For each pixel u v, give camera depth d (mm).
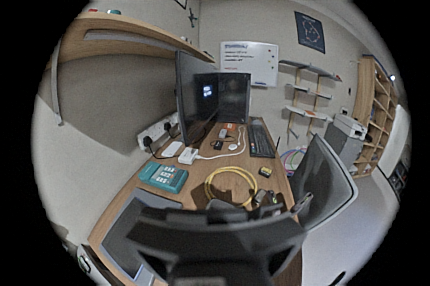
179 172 395
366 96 430
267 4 462
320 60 655
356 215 392
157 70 475
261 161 510
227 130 819
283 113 1074
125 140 360
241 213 56
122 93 305
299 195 437
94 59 119
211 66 530
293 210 170
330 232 455
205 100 515
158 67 475
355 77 515
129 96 346
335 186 215
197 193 359
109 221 174
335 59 557
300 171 520
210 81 552
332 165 266
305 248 446
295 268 97
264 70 894
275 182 391
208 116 593
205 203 324
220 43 824
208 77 510
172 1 275
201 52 522
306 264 292
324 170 308
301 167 523
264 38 725
